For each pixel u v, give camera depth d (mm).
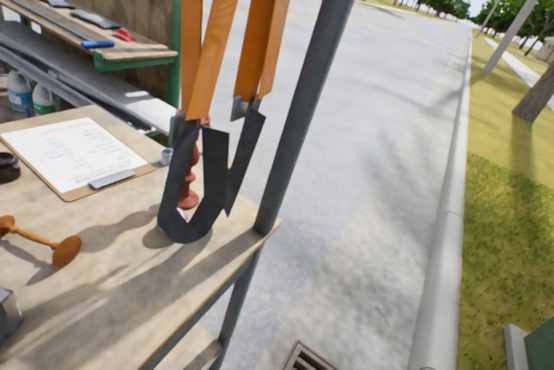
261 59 533
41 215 620
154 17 1653
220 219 746
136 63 1420
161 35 1678
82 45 1288
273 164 638
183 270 608
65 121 883
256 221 729
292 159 615
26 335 452
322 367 1416
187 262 625
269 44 494
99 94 1551
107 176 747
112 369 448
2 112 2063
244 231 736
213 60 397
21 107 2090
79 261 564
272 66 539
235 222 752
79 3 1885
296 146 597
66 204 658
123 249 609
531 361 1448
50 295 505
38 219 611
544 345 1426
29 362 428
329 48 494
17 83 2034
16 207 619
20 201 632
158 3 1604
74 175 725
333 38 486
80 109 959
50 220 616
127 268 579
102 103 1784
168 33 1650
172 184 499
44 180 689
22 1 1555
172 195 519
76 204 665
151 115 1495
